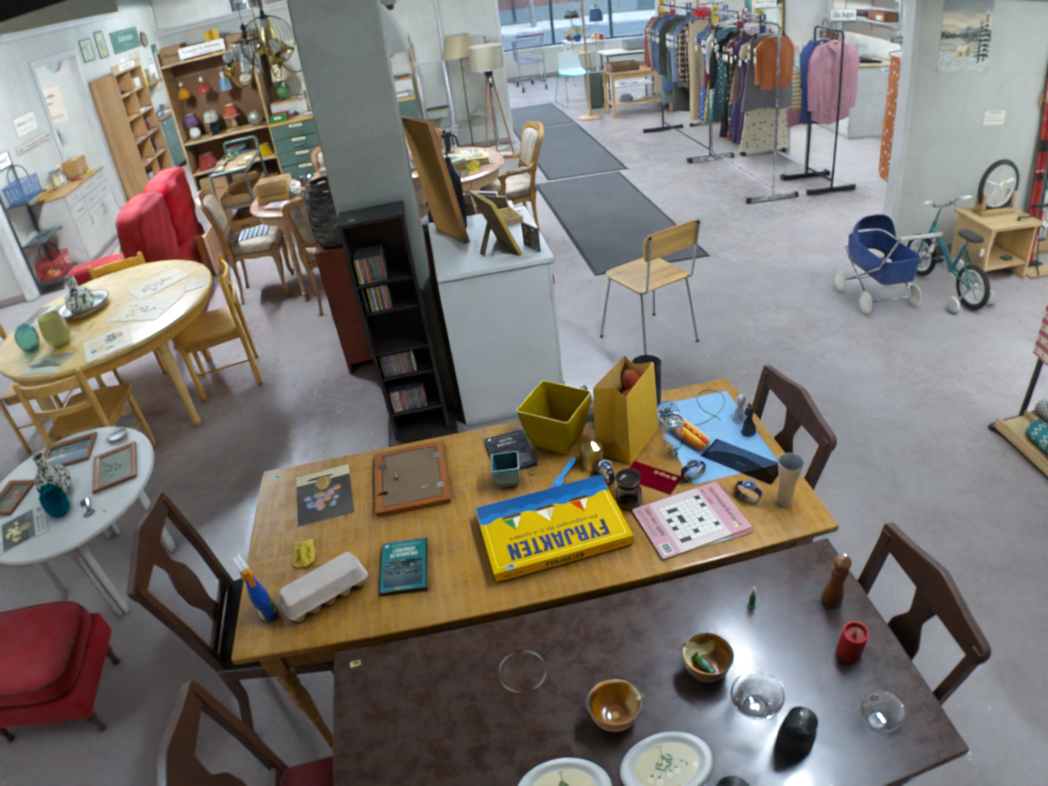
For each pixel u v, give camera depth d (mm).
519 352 3483
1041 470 2861
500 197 3805
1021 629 2214
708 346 4070
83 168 7039
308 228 4574
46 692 2036
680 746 1378
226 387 4293
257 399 4129
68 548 2360
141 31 9800
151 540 1878
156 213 5018
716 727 1412
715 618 1655
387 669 1632
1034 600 2303
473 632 1704
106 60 8423
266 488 2245
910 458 3066
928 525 2714
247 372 4422
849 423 3335
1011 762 1817
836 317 4194
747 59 5428
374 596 1820
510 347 3457
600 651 1618
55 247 6535
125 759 2166
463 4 7443
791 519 1882
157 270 4245
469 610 1752
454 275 3166
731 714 1433
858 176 6367
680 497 2000
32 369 3286
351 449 3611
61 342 3524
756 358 3909
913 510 2797
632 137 8174
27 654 2133
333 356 4463
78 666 2169
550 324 3427
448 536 1983
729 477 2056
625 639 1638
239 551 3049
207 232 5817
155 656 2567
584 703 1505
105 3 8780
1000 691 2033
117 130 8252
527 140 5425
